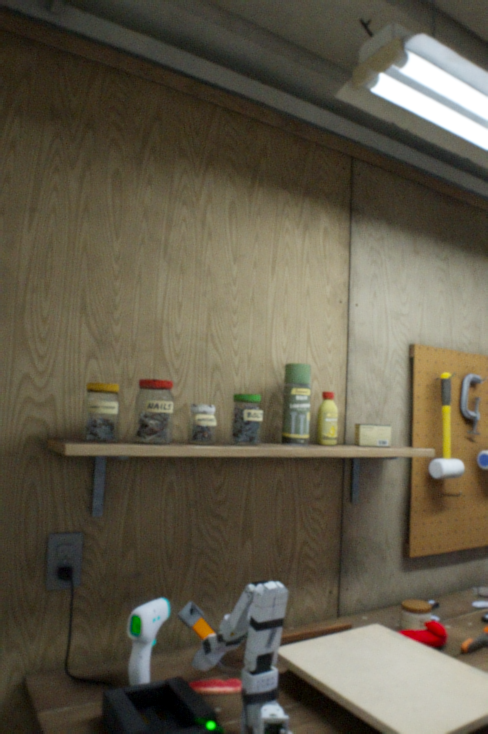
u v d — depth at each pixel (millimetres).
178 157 1254
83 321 1118
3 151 1051
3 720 988
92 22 1201
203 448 1055
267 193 1382
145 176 1208
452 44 1291
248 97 1419
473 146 1188
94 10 1248
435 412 1633
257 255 1355
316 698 987
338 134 1584
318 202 1470
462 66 913
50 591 1052
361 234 1548
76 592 1078
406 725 790
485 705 852
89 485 1106
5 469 1023
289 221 1414
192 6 1245
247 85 1418
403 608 1337
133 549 1146
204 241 1278
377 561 1511
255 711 846
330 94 1540
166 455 1014
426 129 1123
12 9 1109
